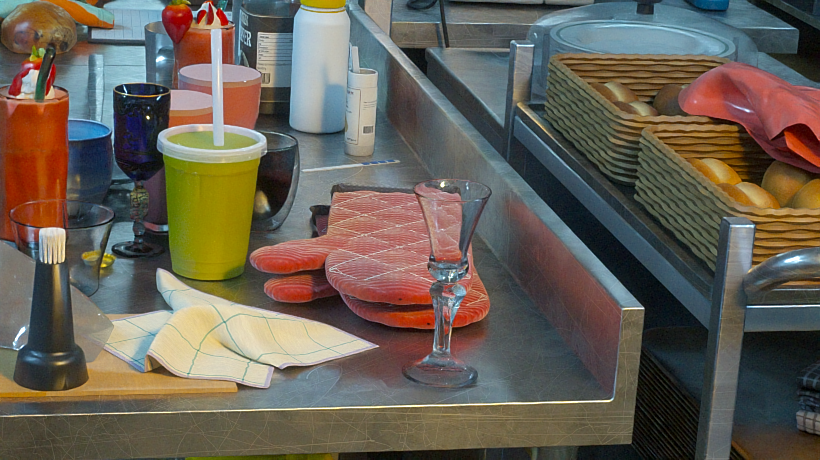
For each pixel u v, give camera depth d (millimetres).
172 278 1885
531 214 1940
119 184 2179
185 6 2277
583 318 1785
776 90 2089
